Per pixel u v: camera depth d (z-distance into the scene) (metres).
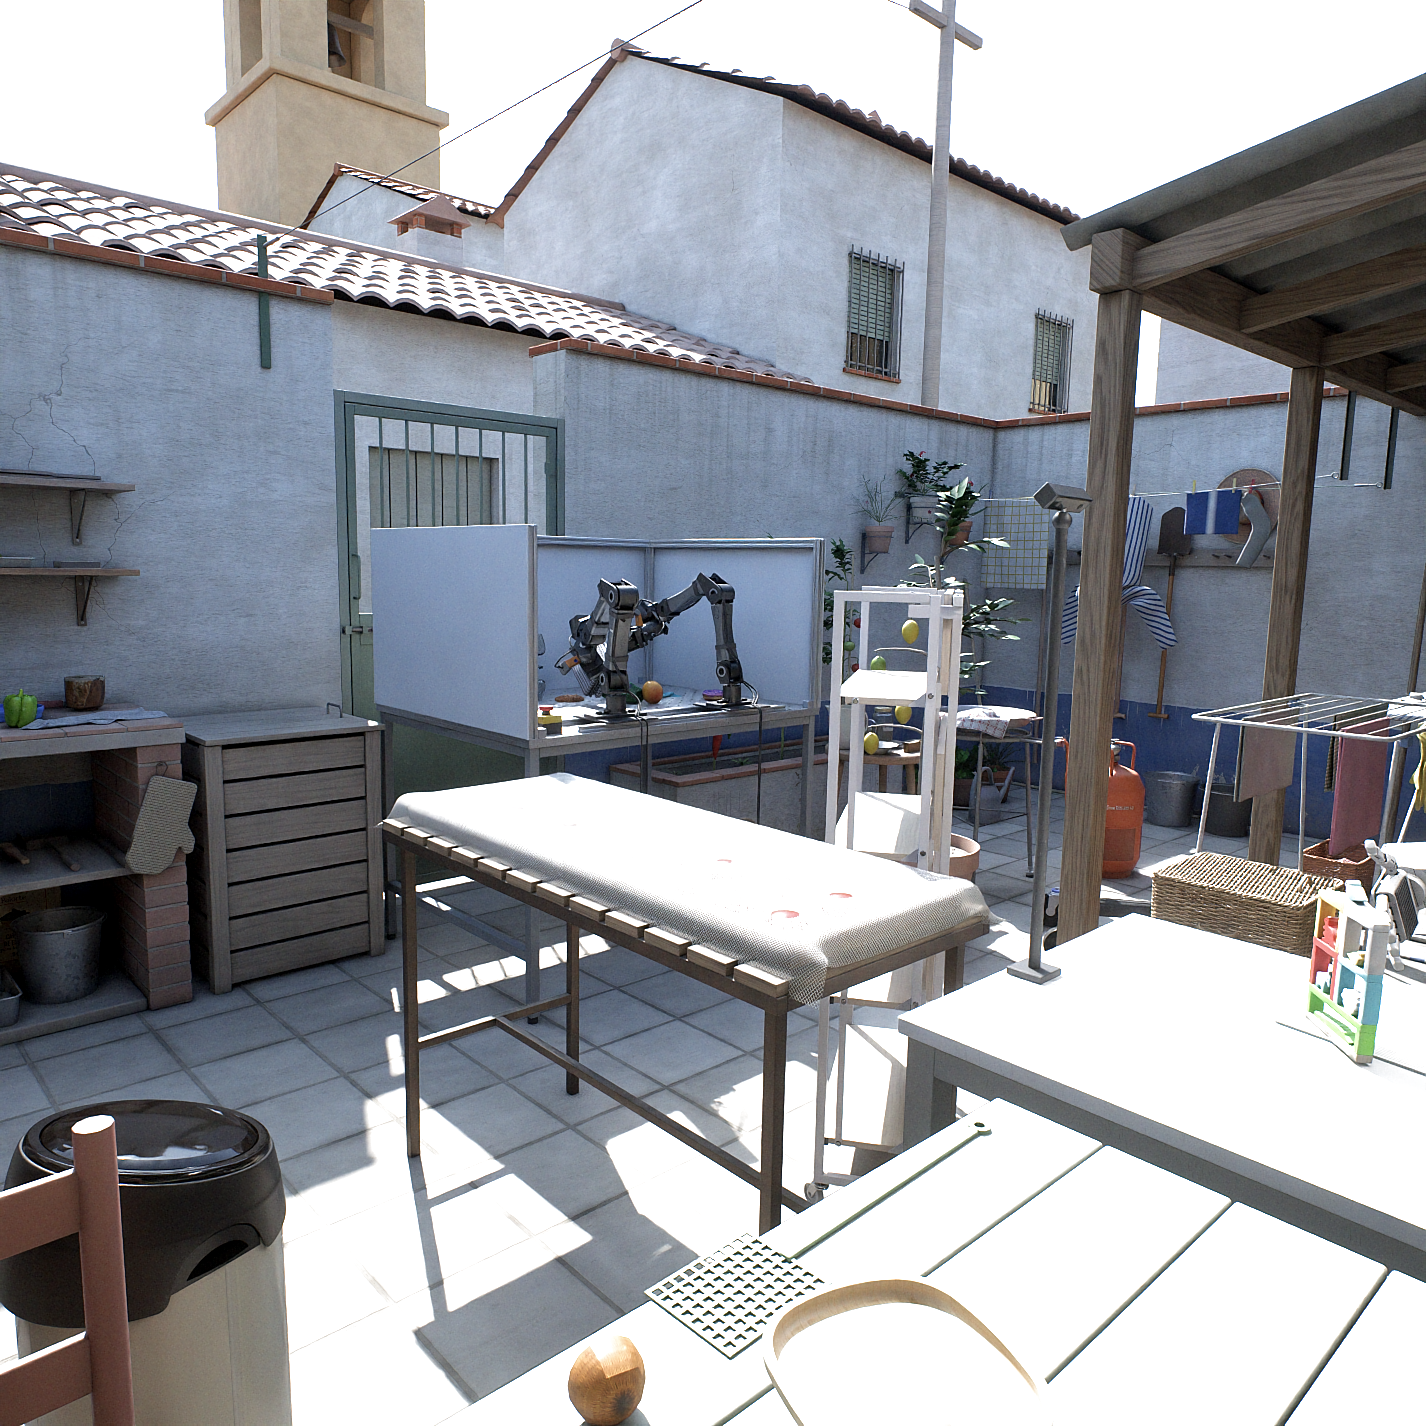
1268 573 5.592
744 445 5.267
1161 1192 1.041
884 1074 2.505
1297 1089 1.273
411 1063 2.368
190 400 3.535
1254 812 4.178
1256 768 3.292
